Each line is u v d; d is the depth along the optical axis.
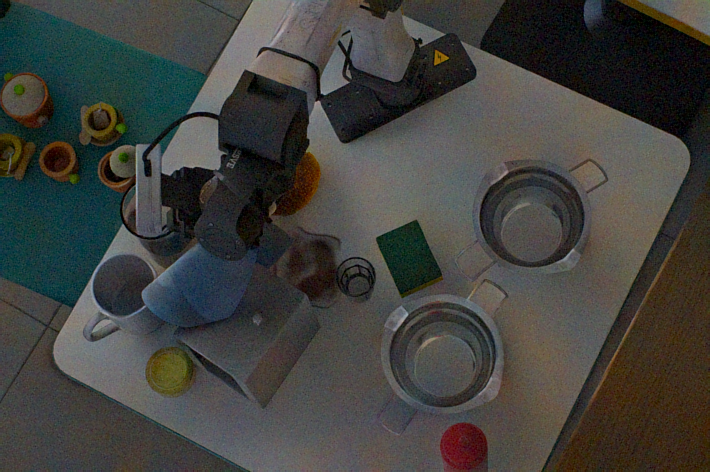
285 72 1.520
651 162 1.984
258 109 1.501
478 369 1.917
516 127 2.015
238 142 1.514
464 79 2.030
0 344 2.768
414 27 2.070
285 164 1.527
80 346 1.976
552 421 1.894
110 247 2.013
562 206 1.962
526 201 1.978
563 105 2.018
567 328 1.928
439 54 2.044
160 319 1.953
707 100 2.791
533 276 1.952
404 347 1.920
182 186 1.609
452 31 2.876
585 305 1.935
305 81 1.516
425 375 1.925
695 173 2.751
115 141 2.387
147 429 2.697
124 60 2.438
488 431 1.898
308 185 1.990
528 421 1.897
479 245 1.971
